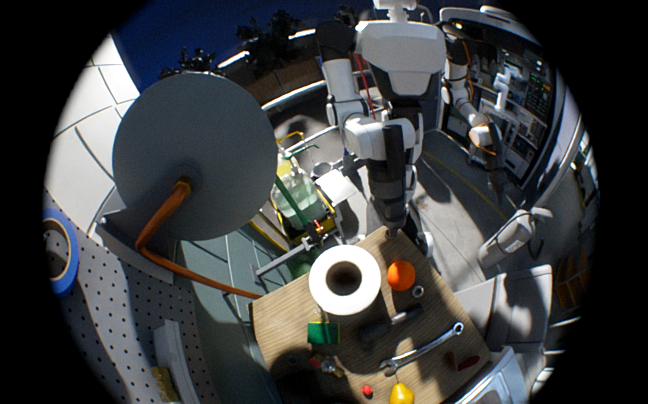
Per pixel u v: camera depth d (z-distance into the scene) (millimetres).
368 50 276
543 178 387
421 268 363
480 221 1048
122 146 95
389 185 300
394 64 286
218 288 340
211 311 300
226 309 356
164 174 173
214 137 187
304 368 296
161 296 174
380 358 269
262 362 317
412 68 280
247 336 353
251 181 271
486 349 156
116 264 102
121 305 79
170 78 90
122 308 78
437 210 1279
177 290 222
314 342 318
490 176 350
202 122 162
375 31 209
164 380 52
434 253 1093
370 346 295
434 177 1482
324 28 239
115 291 79
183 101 126
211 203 257
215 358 206
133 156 118
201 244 414
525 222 400
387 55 264
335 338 312
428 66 254
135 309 103
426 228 1230
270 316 404
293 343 345
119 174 111
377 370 251
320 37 262
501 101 592
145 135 116
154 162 150
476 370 134
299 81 6565
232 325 333
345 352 302
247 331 369
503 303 284
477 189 1216
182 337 161
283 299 427
